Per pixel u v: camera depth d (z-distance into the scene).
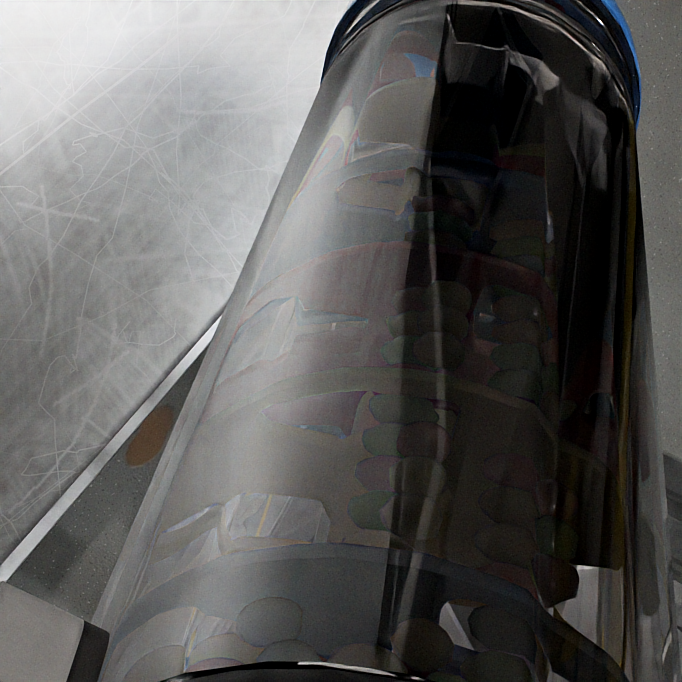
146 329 0.336
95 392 0.334
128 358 0.335
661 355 1.495
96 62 0.318
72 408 0.333
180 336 0.339
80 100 0.318
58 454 0.334
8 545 0.334
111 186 0.325
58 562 1.280
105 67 0.319
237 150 0.335
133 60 0.321
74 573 1.289
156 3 0.320
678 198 1.461
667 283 1.478
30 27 0.310
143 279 0.333
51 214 0.321
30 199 0.318
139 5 0.319
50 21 0.312
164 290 0.335
